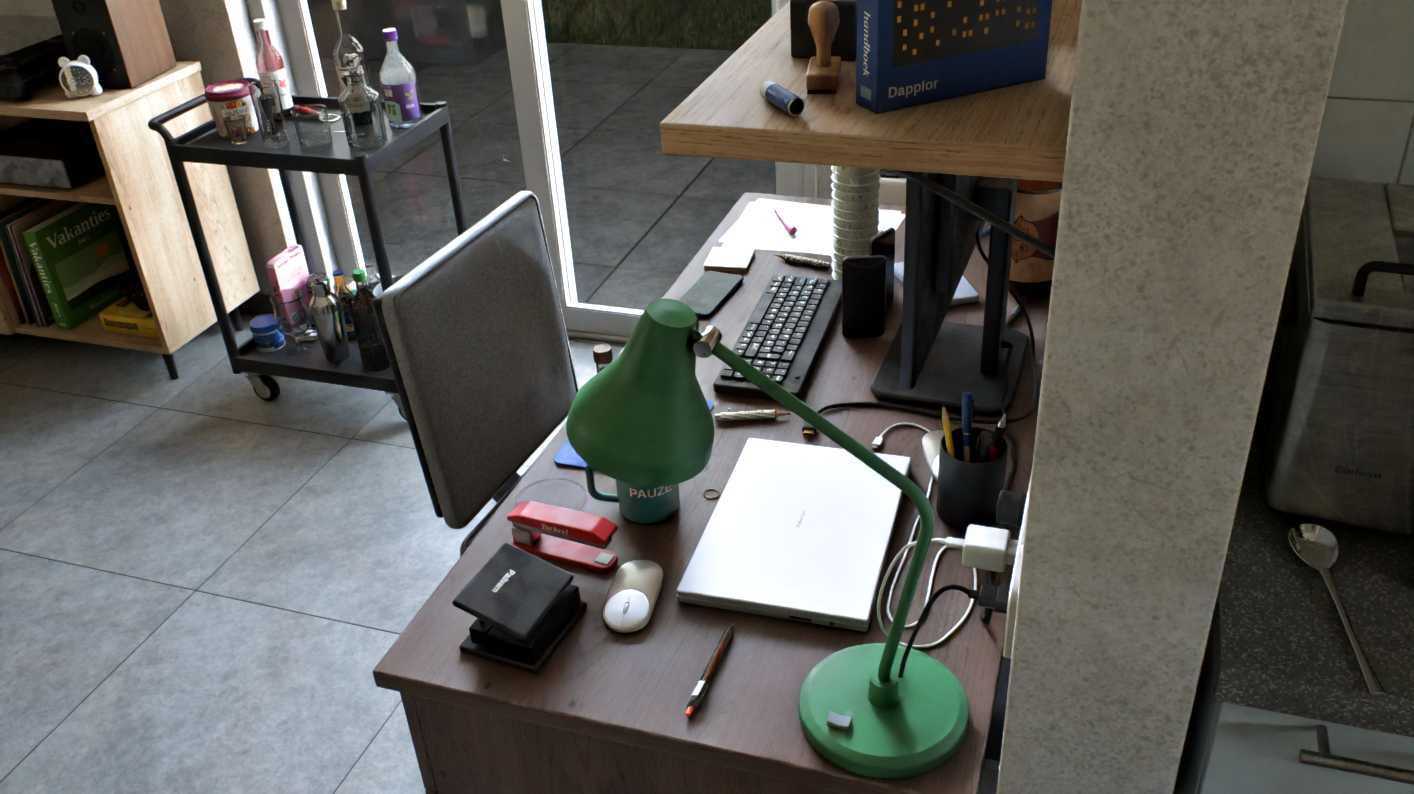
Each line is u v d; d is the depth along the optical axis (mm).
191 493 2906
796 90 956
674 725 1221
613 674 1287
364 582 2589
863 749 1155
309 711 2274
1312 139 708
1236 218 747
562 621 1337
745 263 2110
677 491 1511
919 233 1410
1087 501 886
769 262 2130
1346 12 1285
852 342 1872
